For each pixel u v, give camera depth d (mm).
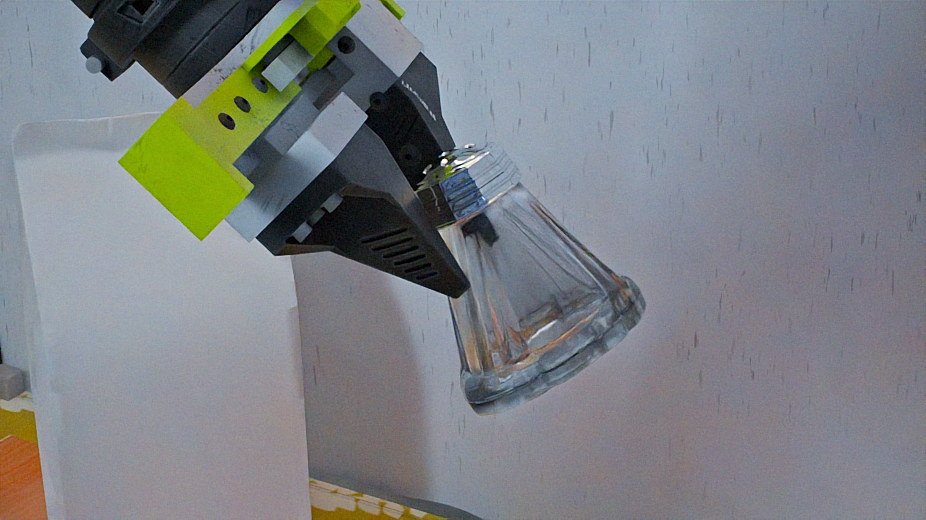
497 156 600
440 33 1025
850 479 982
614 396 1057
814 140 937
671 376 1021
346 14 592
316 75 615
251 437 1029
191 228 529
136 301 987
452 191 593
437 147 627
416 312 1099
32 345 1065
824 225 950
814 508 1009
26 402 1274
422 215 588
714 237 977
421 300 1094
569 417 1066
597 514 1089
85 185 989
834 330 964
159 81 598
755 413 1008
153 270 992
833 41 912
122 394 993
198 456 1021
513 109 1012
